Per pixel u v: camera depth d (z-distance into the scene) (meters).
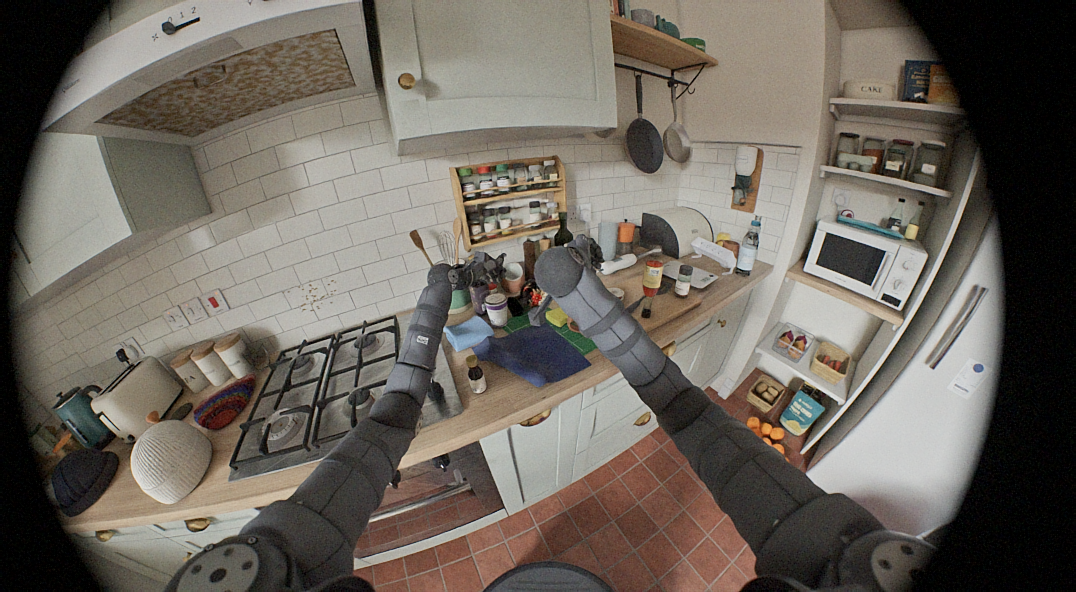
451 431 0.476
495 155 0.835
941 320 0.264
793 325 1.074
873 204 0.608
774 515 0.125
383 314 0.918
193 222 0.509
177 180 0.391
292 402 0.555
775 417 1.092
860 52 0.393
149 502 0.250
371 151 0.678
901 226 0.511
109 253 0.280
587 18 0.459
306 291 0.764
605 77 0.544
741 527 0.150
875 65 0.367
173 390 0.541
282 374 0.658
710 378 1.232
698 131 1.036
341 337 0.808
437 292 0.514
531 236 1.032
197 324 0.615
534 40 0.453
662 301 0.750
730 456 0.202
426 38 0.381
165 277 0.510
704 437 0.247
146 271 0.468
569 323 0.679
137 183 0.269
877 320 0.685
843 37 0.420
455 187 0.784
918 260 0.371
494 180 0.874
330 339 0.810
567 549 0.833
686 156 1.043
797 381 1.161
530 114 0.527
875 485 0.424
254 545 0.110
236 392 0.539
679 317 0.698
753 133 0.798
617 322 0.329
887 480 0.384
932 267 0.316
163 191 0.346
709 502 0.852
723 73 0.786
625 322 0.330
